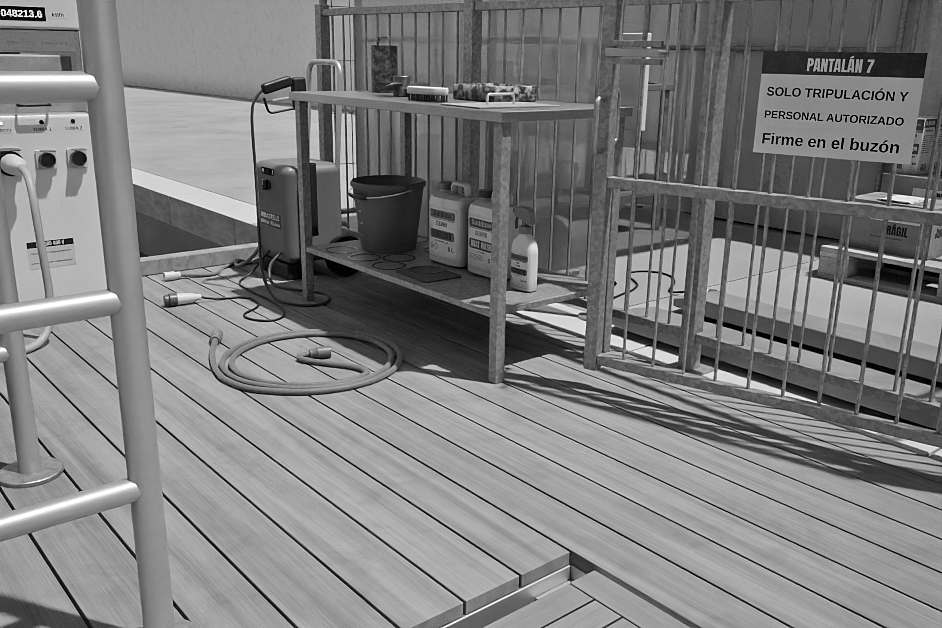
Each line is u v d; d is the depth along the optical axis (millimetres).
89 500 1302
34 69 1164
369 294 3596
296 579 1657
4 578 1643
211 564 1700
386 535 1814
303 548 1776
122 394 1304
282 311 3319
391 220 3274
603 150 2419
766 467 2149
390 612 1566
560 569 1761
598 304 2540
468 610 1612
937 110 4339
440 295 2793
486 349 2959
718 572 1706
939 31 4270
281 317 3242
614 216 2817
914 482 2085
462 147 3439
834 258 3950
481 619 1637
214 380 2637
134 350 1285
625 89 2840
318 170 3716
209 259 3981
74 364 2747
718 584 1667
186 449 2183
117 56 1180
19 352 1943
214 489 1988
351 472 2081
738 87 5079
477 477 2068
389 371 2692
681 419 2420
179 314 3279
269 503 1932
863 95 2006
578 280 2987
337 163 3774
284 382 2582
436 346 2979
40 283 3222
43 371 2683
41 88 1130
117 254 1240
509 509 1926
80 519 1852
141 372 1300
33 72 1134
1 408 2406
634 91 2813
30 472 2018
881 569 1727
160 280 3749
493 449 2215
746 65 2158
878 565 1740
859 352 2851
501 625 1536
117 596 1596
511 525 1861
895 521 1907
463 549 1768
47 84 1134
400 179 3477
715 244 4664
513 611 1692
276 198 3708
